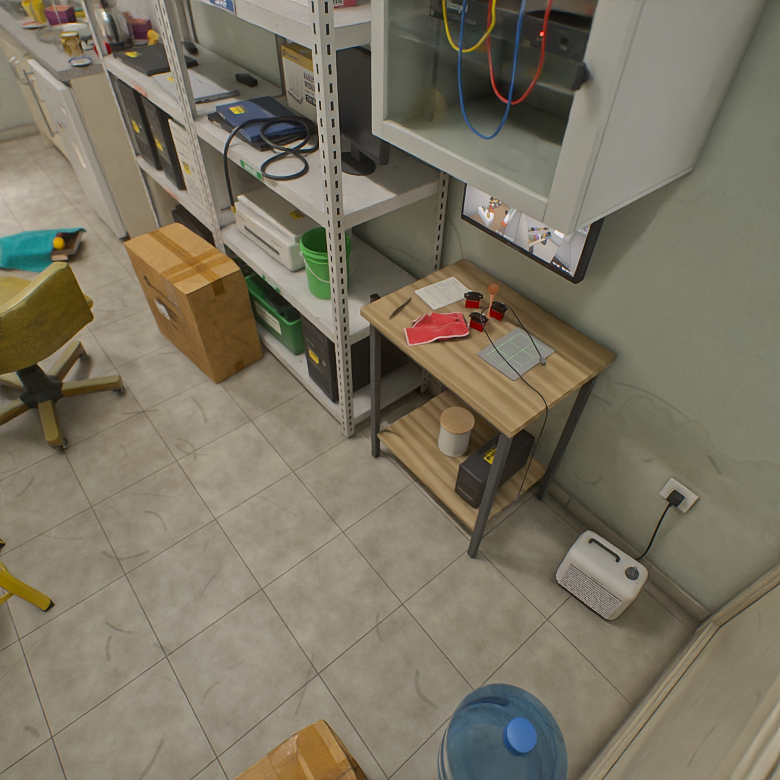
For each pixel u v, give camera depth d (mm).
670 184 1147
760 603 1343
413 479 2041
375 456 2092
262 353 2468
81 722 1480
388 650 1621
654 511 1636
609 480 1729
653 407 1457
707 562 1564
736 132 1008
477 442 1969
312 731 1070
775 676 837
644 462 1575
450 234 1778
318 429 2199
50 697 1520
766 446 1254
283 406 2281
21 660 1585
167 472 2044
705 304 1210
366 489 2007
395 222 1987
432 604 1718
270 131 1728
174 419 2223
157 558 1808
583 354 1448
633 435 1560
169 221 3181
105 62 2357
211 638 1636
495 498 1808
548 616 1698
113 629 1649
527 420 1286
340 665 1590
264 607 1702
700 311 1226
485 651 1624
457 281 1664
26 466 2052
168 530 1879
